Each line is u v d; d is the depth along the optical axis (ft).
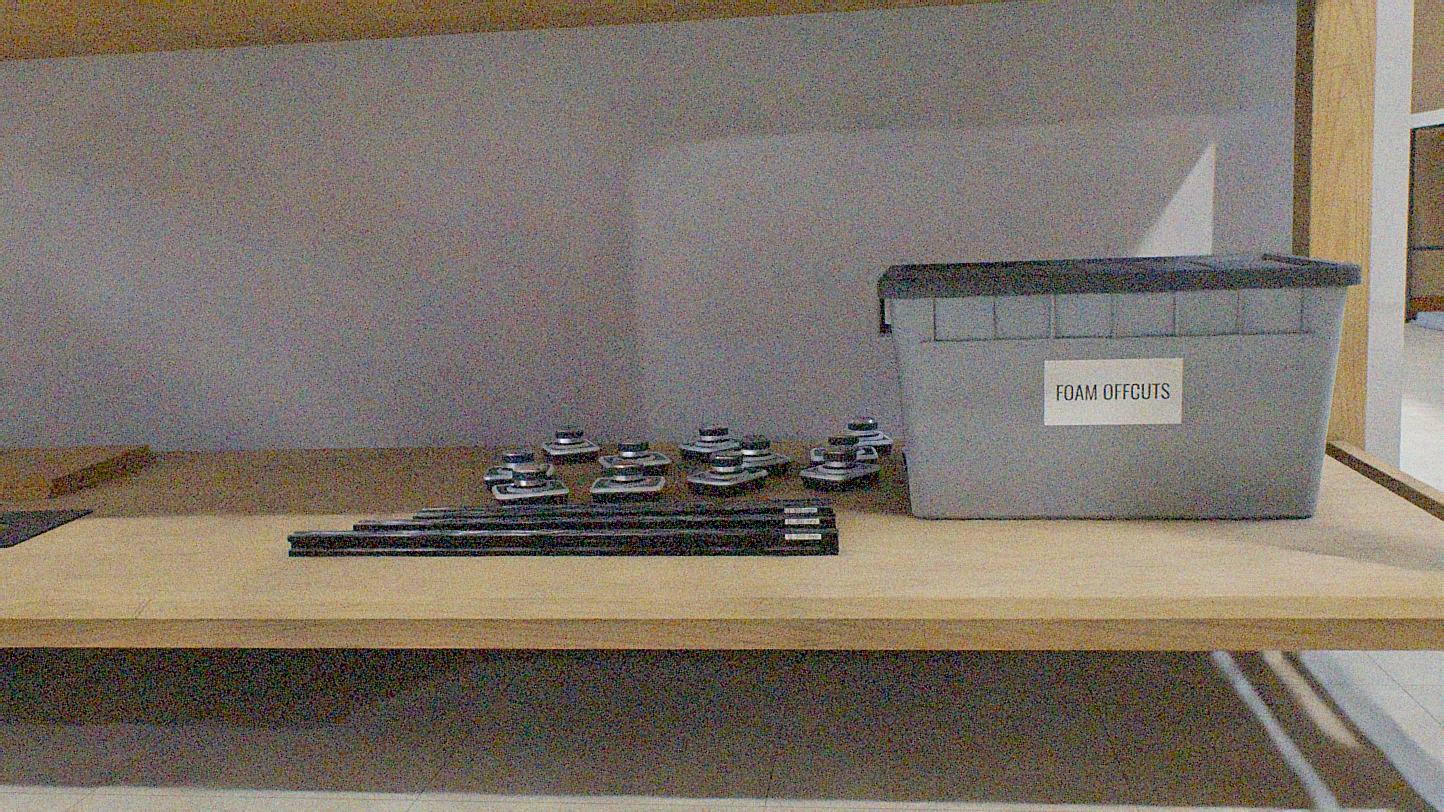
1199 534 3.893
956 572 3.593
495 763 4.108
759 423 5.937
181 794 3.970
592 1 4.617
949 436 4.123
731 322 5.889
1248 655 4.802
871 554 3.815
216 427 6.260
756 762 4.039
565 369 6.012
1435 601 3.224
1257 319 3.904
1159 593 3.331
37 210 6.218
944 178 5.688
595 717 4.454
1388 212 5.487
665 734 4.285
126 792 3.999
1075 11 5.527
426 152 5.950
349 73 5.943
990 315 4.001
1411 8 5.367
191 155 6.088
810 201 5.771
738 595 3.458
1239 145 5.522
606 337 5.968
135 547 4.255
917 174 5.700
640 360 5.963
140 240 6.176
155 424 6.296
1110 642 3.415
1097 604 3.327
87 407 6.327
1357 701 4.331
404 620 3.647
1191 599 3.296
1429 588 3.283
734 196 5.809
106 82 6.089
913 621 3.471
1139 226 5.617
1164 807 3.634
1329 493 4.352
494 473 4.939
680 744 4.199
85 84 6.102
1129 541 3.846
